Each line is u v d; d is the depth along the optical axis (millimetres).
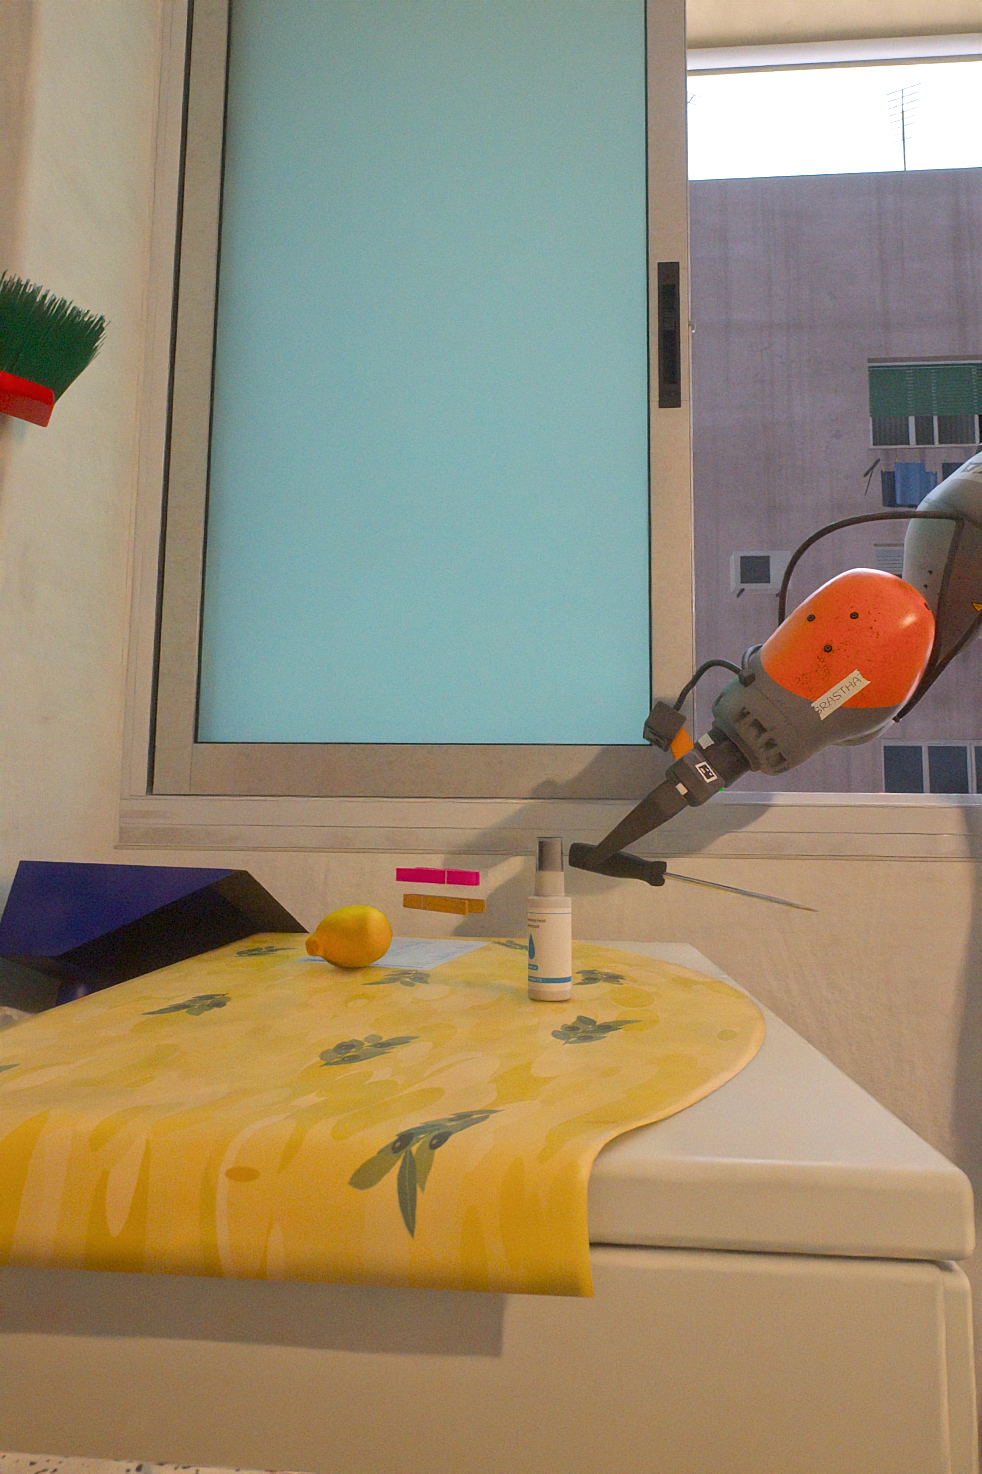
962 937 922
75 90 923
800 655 760
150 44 1094
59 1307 316
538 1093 379
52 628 885
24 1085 380
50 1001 884
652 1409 297
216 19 1128
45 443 871
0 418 814
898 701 766
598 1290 303
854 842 951
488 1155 308
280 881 985
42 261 864
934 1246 296
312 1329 309
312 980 643
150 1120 329
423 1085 388
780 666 768
